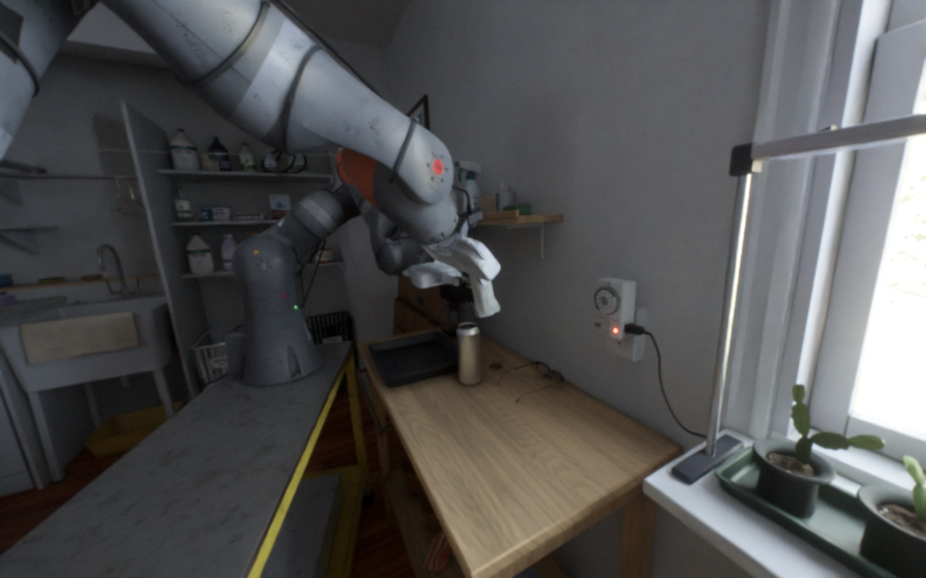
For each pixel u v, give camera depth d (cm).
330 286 281.9
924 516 31.1
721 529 37.4
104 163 206.7
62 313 187.9
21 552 47.5
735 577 58.4
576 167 78.9
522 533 46.2
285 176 226.9
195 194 230.0
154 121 214.4
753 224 48.0
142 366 173.9
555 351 94.7
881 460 44.0
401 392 87.1
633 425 69.2
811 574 32.4
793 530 36.1
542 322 98.4
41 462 164.7
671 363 63.9
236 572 43.5
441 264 78.8
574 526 55.1
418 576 96.7
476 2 107.8
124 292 202.8
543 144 88.1
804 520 37.7
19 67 25.5
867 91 42.5
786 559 33.9
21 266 197.2
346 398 238.5
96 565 45.2
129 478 61.3
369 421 208.9
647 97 61.4
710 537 37.8
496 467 58.9
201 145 227.3
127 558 46.0
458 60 123.5
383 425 129.8
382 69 201.9
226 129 232.3
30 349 151.1
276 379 96.1
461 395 84.3
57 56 190.9
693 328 59.3
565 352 91.0
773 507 37.2
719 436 53.0
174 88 216.4
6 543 134.4
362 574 116.6
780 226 45.8
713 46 51.1
